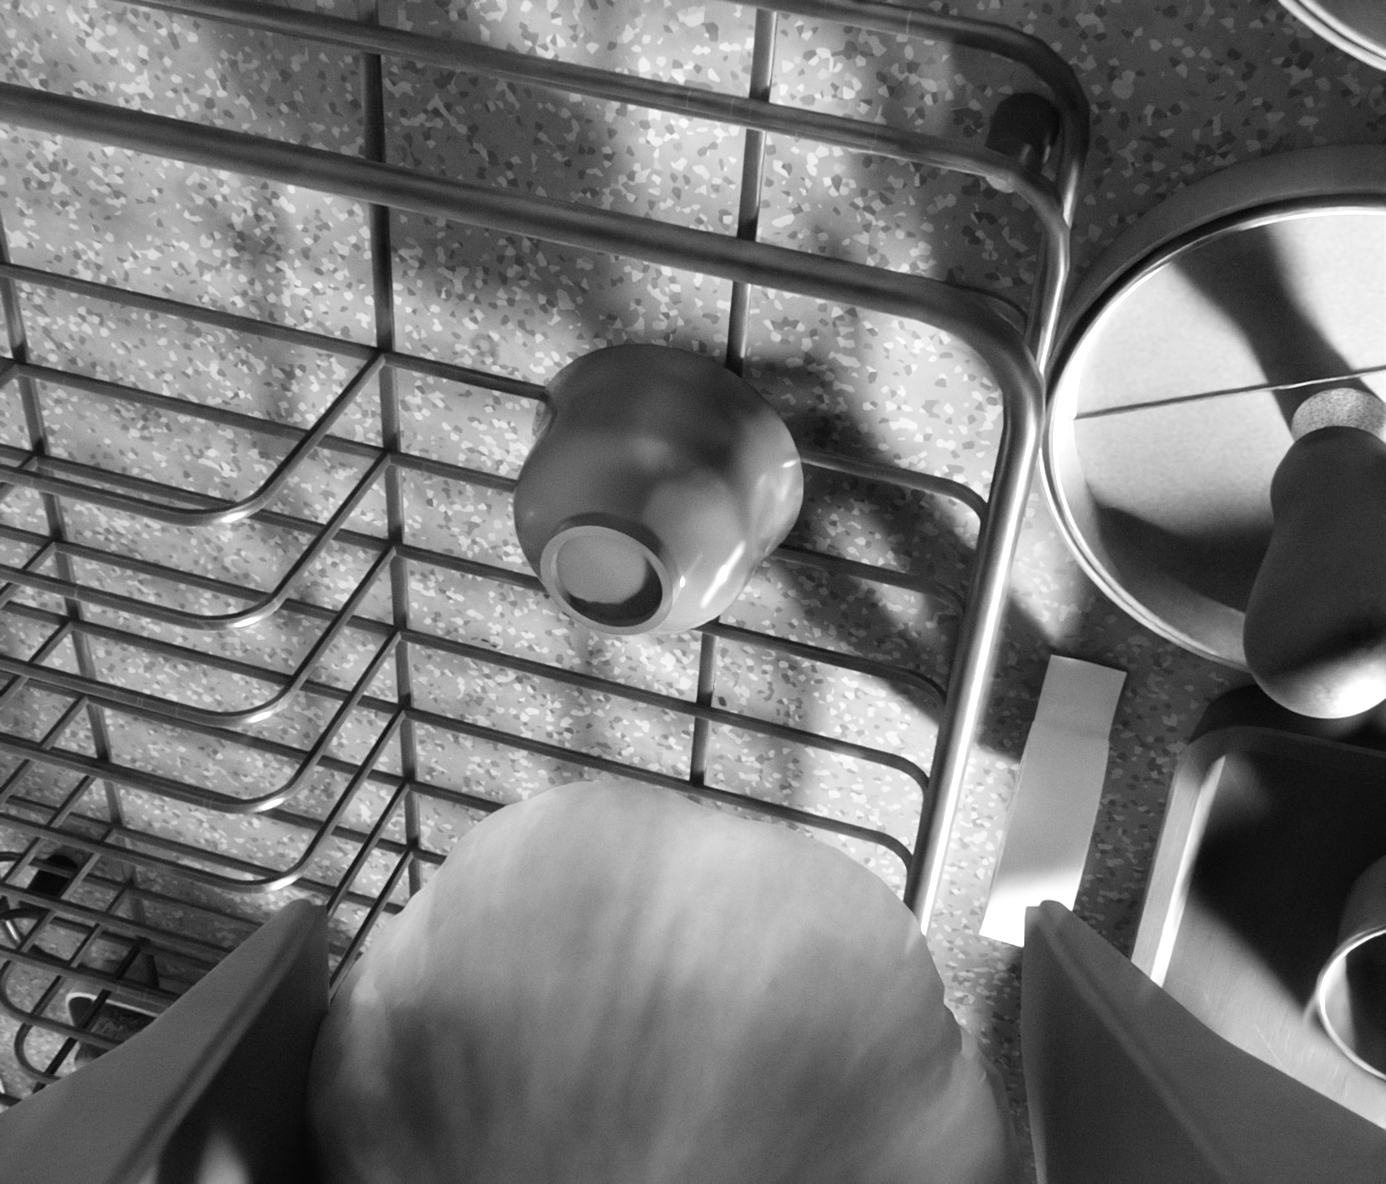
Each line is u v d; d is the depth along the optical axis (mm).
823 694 517
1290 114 379
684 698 534
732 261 288
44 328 515
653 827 140
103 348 514
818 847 142
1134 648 476
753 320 447
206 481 534
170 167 468
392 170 299
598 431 414
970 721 335
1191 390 414
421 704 568
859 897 137
